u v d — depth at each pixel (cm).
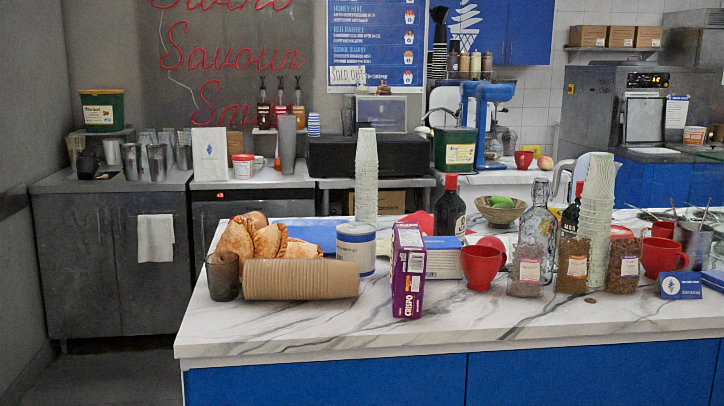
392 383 127.1
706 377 138.1
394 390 127.6
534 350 130.0
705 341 135.6
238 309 129.9
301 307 131.3
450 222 169.0
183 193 274.7
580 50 589.0
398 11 335.9
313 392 125.1
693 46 566.9
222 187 276.3
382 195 297.0
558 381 132.8
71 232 272.1
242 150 316.3
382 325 122.8
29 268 266.1
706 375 138.0
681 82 403.0
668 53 603.6
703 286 146.1
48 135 291.3
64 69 314.9
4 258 242.6
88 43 318.5
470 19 556.5
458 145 289.1
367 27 335.7
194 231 280.0
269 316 126.5
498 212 188.9
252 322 123.6
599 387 134.7
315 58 336.6
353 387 126.1
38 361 270.7
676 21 590.3
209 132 273.0
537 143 631.8
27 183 266.0
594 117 423.7
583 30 579.6
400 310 125.6
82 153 281.5
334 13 331.4
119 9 316.5
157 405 249.1
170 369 278.1
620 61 398.5
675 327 128.2
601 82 412.9
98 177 288.9
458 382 129.3
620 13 609.5
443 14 340.7
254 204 280.8
